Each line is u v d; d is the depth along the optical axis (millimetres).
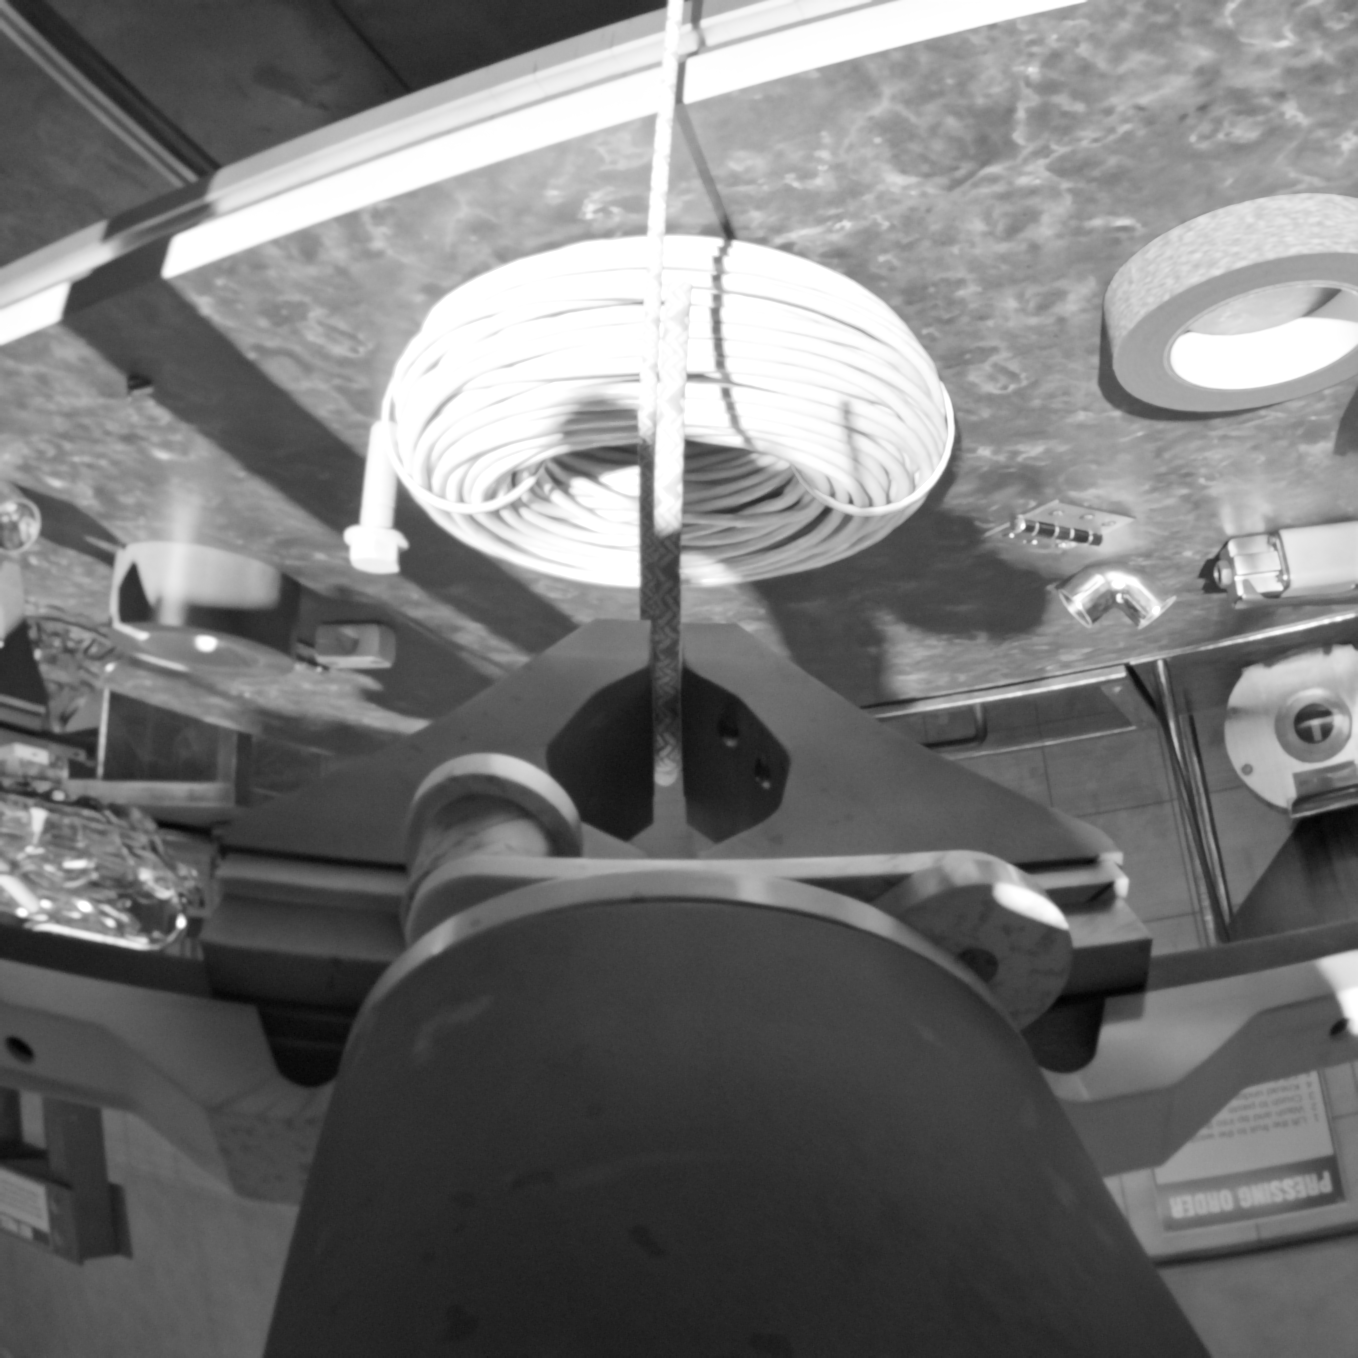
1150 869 1734
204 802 1027
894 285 393
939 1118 50
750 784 134
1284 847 1205
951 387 466
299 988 67
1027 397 486
